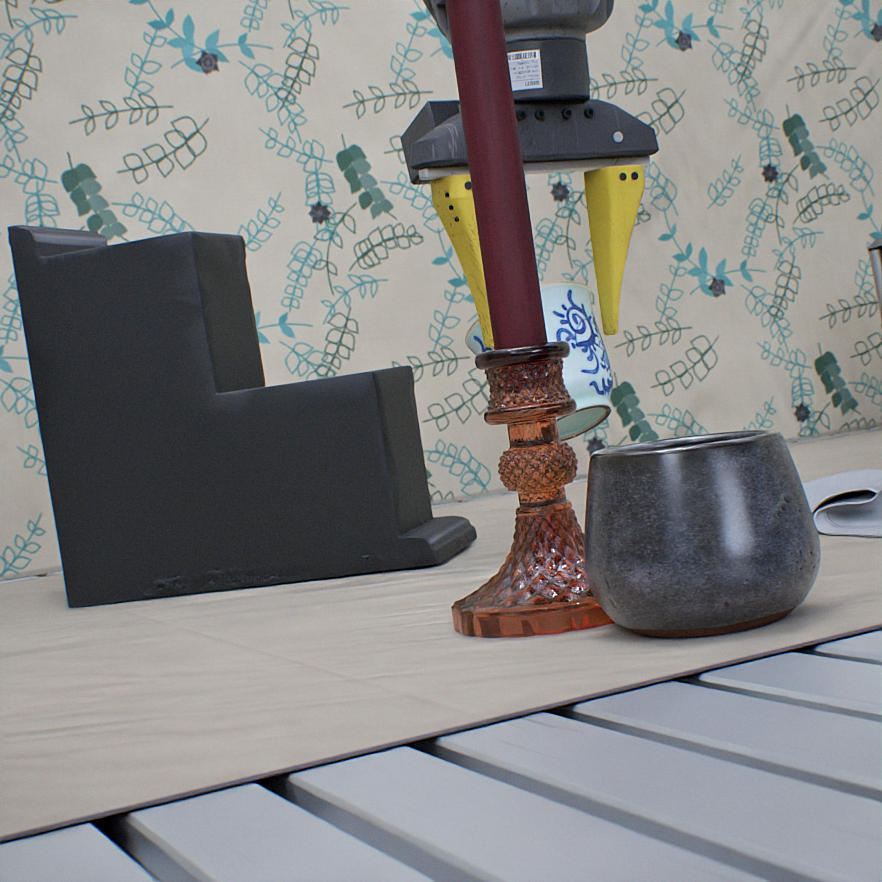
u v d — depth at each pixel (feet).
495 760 1.414
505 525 3.610
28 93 4.167
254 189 4.417
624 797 1.227
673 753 1.341
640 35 4.957
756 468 1.814
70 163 4.207
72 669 2.309
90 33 4.239
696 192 5.026
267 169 4.435
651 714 1.499
